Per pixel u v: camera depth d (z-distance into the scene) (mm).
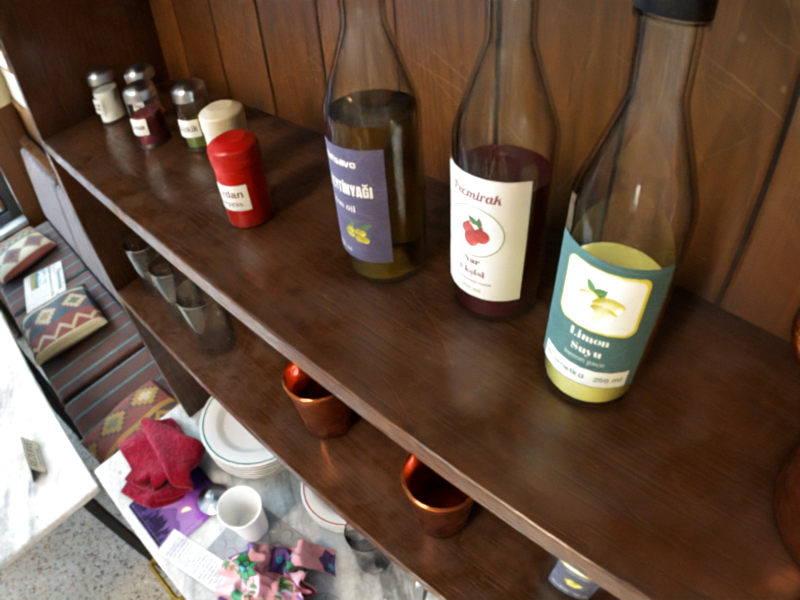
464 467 282
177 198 495
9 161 2273
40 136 638
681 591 220
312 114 560
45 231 2434
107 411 1627
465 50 383
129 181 529
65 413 1961
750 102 263
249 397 676
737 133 279
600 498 262
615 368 272
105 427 1485
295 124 590
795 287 301
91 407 1640
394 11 405
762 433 277
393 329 357
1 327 1521
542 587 484
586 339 265
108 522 1242
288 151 544
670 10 163
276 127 588
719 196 310
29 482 1117
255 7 519
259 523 867
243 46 575
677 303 358
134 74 580
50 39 586
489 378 324
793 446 267
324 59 496
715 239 328
